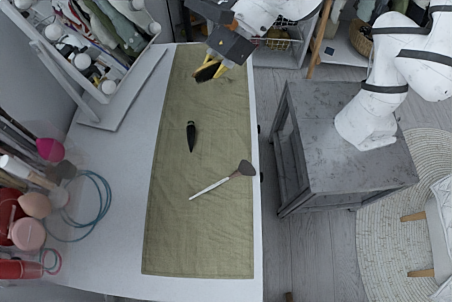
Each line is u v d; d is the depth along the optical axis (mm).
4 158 208
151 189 527
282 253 956
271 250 963
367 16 770
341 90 773
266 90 1360
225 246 472
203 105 634
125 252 461
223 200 517
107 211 502
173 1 1411
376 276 882
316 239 981
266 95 1342
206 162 558
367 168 638
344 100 752
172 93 655
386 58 439
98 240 470
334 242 972
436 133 1239
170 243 473
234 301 421
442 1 273
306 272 916
